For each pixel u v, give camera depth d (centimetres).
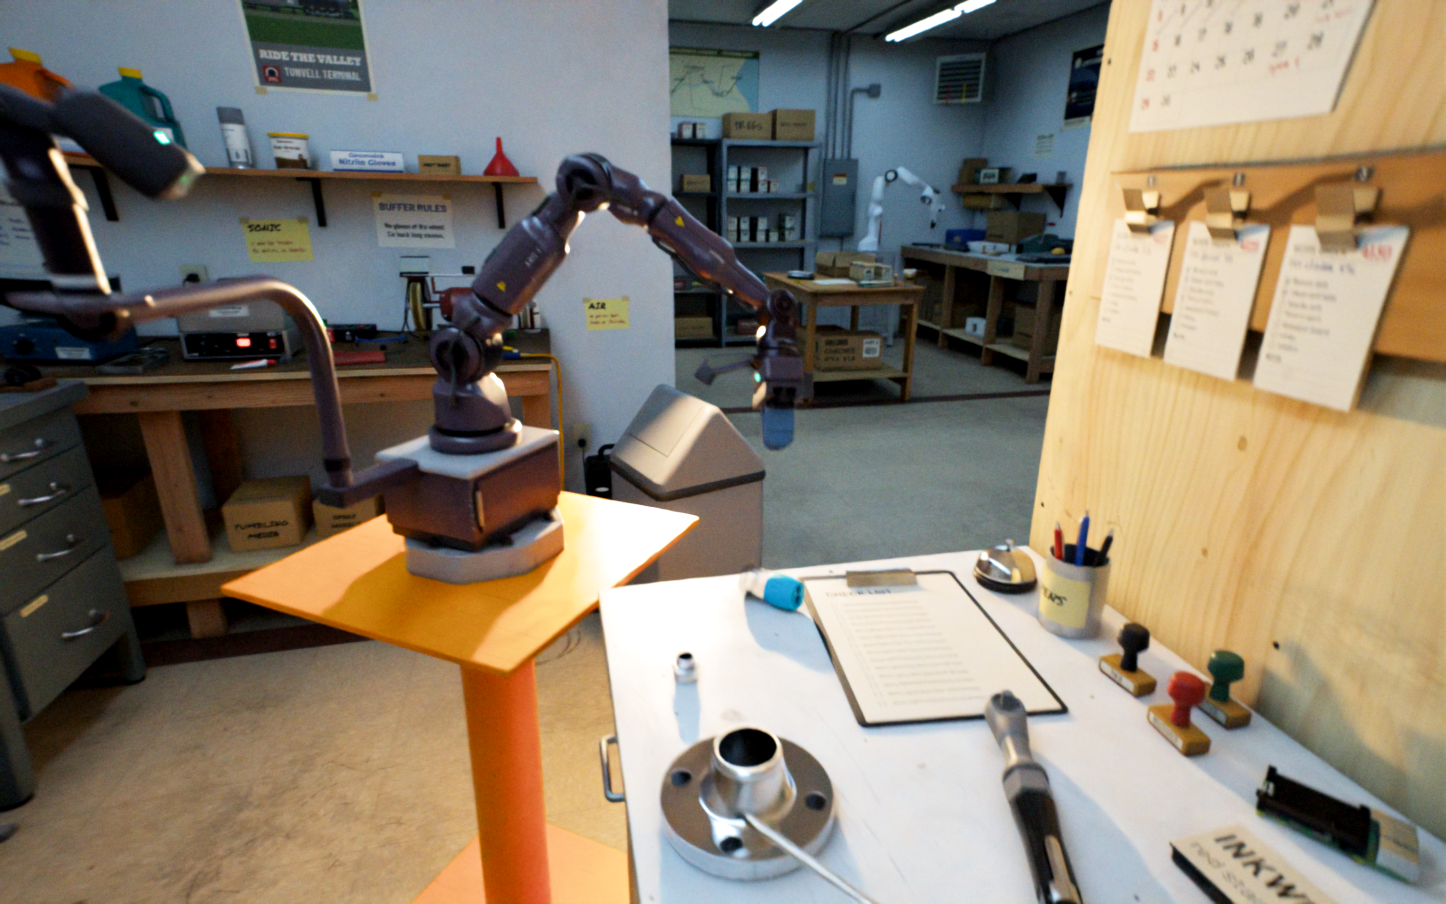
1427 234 63.8
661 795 67.5
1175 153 88.6
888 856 64.2
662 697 83.4
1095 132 100.8
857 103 749.0
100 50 251.4
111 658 250.1
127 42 251.9
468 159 282.2
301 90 264.2
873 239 732.1
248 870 174.2
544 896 143.0
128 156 60.8
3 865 182.1
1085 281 104.2
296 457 299.9
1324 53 72.8
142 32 251.8
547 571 115.7
